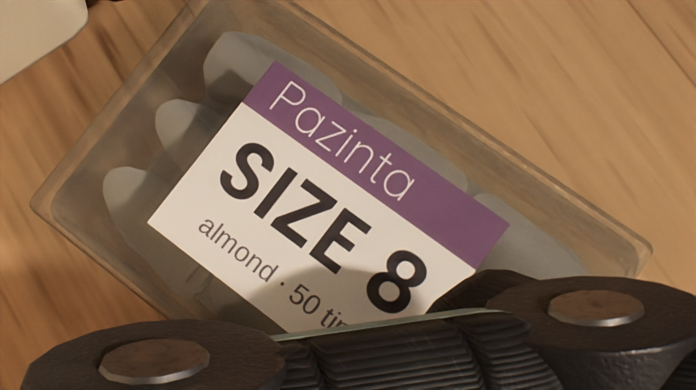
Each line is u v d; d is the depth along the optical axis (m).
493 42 0.258
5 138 0.273
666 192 0.244
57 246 0.264
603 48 0.254
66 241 0.264
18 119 0.274
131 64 0.272
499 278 0.182
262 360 0.117
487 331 0.122
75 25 0.255
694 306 0.126
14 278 0.264
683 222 0.242
